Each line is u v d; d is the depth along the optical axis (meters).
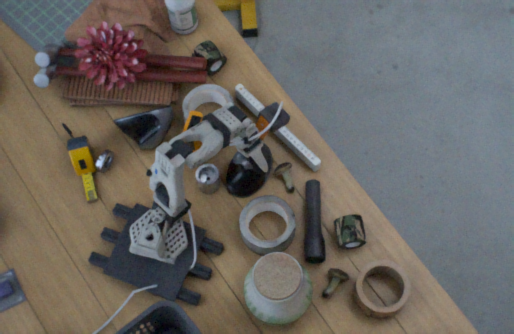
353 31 2.711
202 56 1.735
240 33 2.719
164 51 1.773
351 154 2.546
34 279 1.612
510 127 2.566
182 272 1.582
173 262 1.579
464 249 2.422
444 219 2.458
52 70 1.719
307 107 2.610
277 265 1.445
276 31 2.719
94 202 1.669
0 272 1.619
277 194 1.666
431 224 2.454
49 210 1.665
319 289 1.590
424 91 2.621
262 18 2.739
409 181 2.507
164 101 1.720
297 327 1.563
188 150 1.422
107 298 1.594
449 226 2.450
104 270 1.587
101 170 1.666
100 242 1.637
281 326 1.565
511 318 2.342
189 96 1.700
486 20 2.714
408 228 2.451
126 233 1.615
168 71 1.717
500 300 2.362
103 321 1.577
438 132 2.566
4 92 1.770
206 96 1.725
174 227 1.600
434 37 2.695
